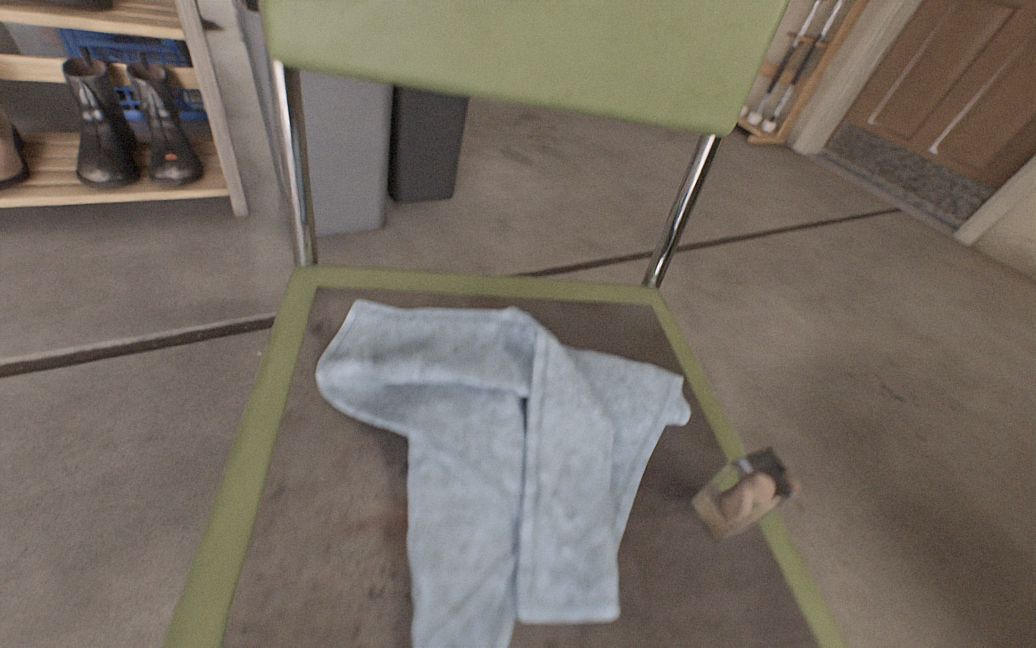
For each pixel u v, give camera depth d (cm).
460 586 25.0
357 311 38.8
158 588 60.0
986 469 106.8
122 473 68.9
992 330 155.3
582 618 25.4
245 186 128.2
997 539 93.1
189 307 93.8
